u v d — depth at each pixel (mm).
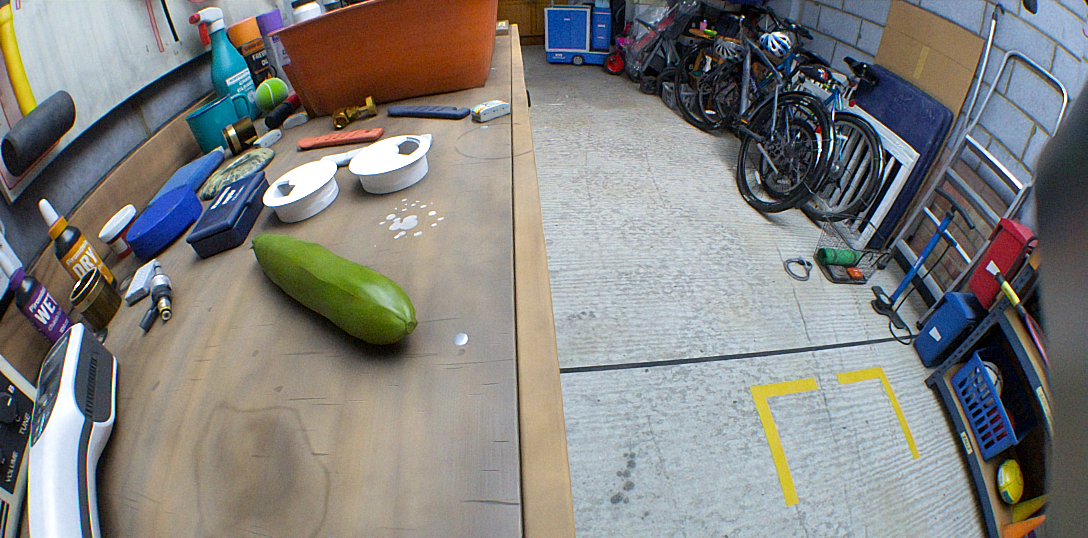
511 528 133
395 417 163
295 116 434
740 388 1154
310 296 179
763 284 1442
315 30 324
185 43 337
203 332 200
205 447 150
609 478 1007
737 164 1922
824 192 1783
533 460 149
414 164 276
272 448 152
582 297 1420
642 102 2781
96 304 198
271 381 175
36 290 151
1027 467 605
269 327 199
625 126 2425
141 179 343
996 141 667
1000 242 642
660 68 2773
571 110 2633
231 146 385
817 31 1642
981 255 847
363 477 145
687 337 1290
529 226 242
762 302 1380
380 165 262
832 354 1210
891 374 1130
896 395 1071
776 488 940
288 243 193
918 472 872
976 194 815
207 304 216
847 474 927
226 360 185
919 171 1149
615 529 919
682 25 2422
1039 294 593
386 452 152
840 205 1668
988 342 929
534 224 243
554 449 152
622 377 1204
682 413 1115
